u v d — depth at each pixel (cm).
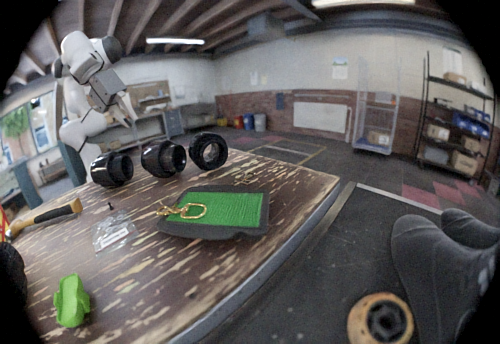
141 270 19.8
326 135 380.2
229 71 526.7
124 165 45.1
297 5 209.9
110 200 36.9
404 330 9.1
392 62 224.7
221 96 582.6
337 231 25.7
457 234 15.6
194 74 523.6
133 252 22.6
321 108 352.2
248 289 21.1
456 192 141.2
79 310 11.1
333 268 19.9
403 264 15.7
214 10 236.8
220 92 599.4
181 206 29.5
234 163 52.2
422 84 201.2
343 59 289.8
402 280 15.1
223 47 498.8
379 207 29.5
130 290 16.9
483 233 10.3
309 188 36.4
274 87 439.8
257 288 23.2
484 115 93.8
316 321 14.3
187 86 521.4
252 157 55.9
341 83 317.4
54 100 145.0
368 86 280.5
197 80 539.6
